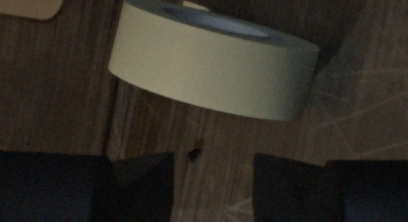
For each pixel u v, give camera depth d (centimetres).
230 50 29.0
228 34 29.3
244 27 32.7
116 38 31.1
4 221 13.8
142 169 18.4
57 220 13.8
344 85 32.5
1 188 14.0
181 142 36.0
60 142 39.2
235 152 34.8
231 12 34.9
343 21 32.5
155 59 29.5
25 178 14.1
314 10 33.1
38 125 39.9
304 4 33.3
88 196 13.9
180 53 29.1
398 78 31.5
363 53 32.1
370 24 32.0
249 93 29.3
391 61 31.6
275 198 18.9
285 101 30.1
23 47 40.4
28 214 13.8
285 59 29.6
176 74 29.2
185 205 35.9
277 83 29.7
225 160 35.0
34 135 40.0
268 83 29.5
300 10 33.4
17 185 14.0
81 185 14.0
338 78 32.6
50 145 39.5
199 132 35.6
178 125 36.1
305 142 33.3
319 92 33.0
